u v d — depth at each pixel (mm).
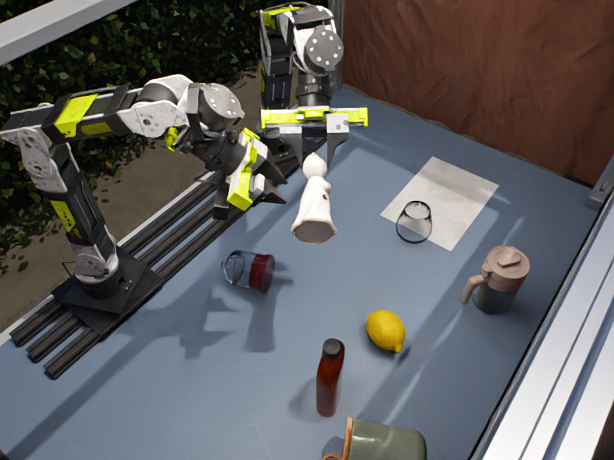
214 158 778
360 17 1535
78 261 1037
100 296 1113
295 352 1086
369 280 1206
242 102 3181
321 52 799
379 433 840
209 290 1194
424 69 1500
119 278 1117
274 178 872
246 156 786
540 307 1150
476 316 1137
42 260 2381
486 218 1330
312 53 796
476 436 966
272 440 966
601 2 1111
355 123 880
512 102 1388
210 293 1188
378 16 1482
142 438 973
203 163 2811
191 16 2737
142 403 1018
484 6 1274
